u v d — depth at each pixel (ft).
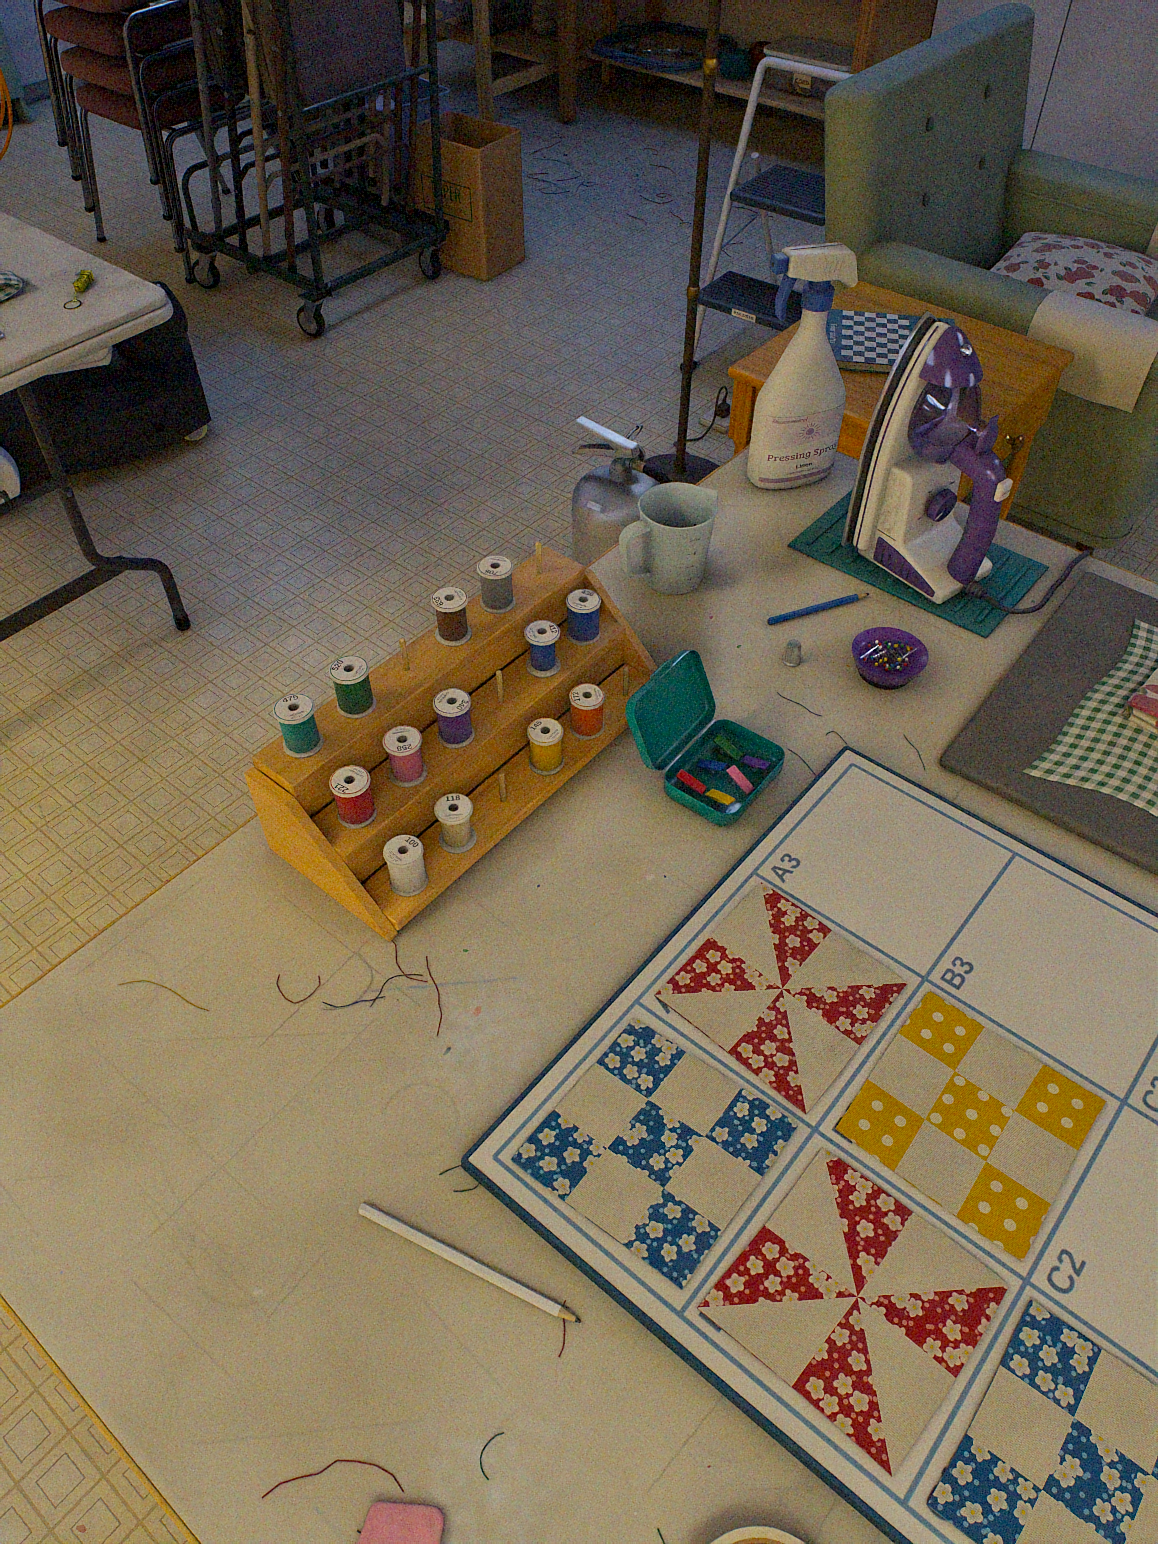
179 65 10.268
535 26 14.640
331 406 9.669
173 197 10.682
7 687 7.338
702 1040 2.687
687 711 3.323
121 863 6.373
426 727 3.404
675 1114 2.557
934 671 3.606
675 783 3.277
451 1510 2.082
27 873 6.325
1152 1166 2.478
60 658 7.525
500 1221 2.440
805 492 4.272
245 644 7.616
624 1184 2.446
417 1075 2.670
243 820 6.583
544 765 3.212
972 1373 2.200
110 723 7.116
